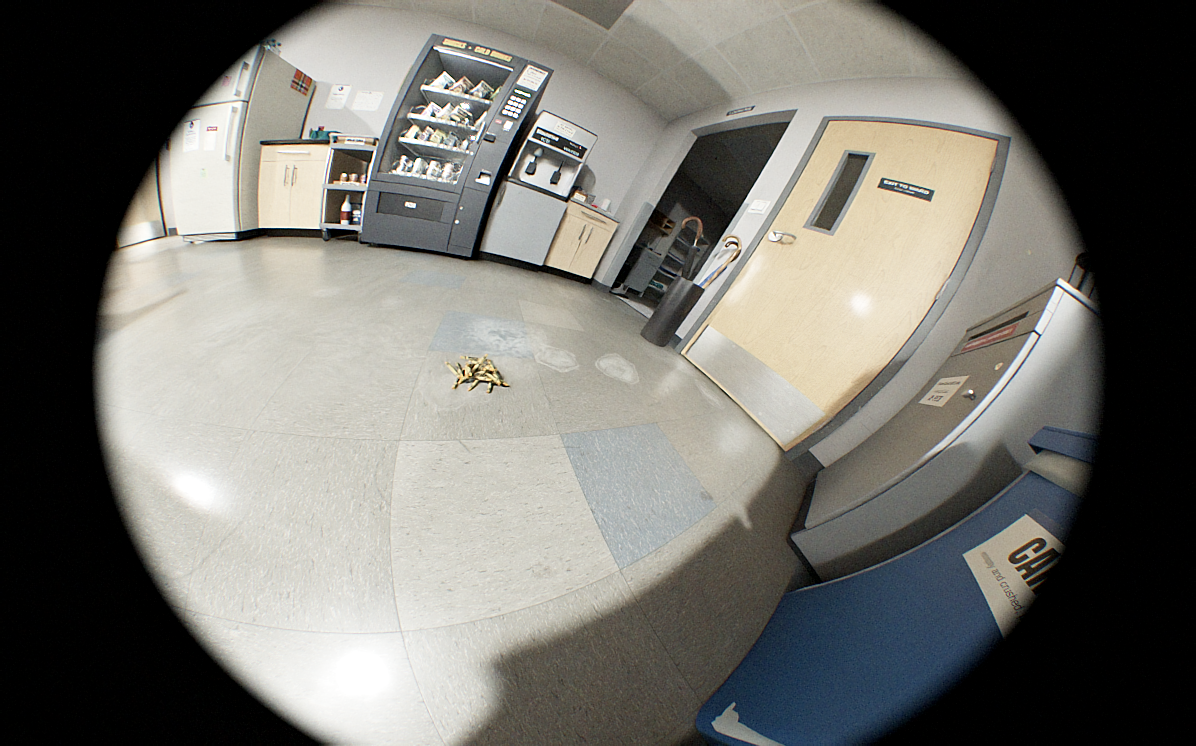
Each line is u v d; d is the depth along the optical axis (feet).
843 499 0.947
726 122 2.689
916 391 1.101
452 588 0.444
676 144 4.199
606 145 4.772
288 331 0.799
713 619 0.548
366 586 0.273
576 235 5.991
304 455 0.475
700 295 3.621
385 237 3.086
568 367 2.190
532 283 4.755
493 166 3.029
